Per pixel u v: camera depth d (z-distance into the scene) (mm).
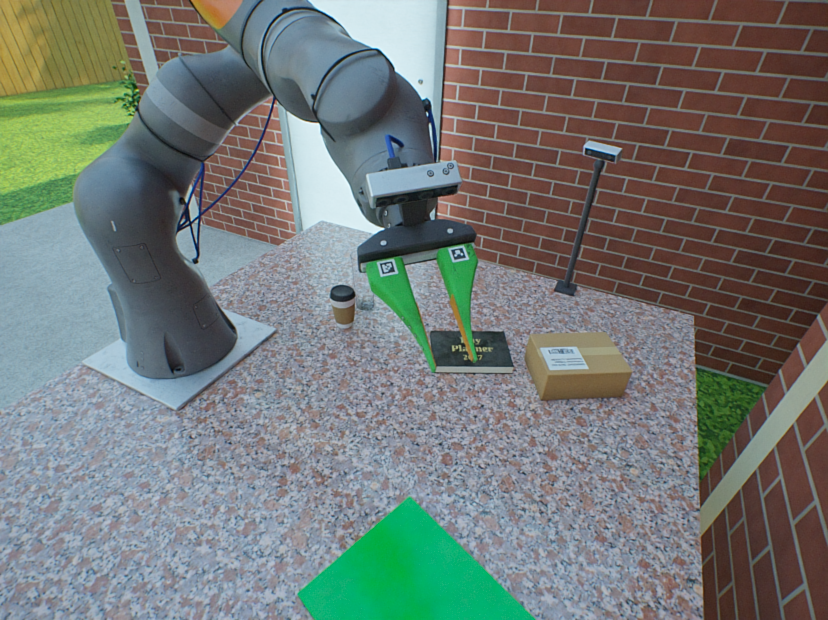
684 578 682
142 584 647
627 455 864
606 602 651
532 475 819
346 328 1154
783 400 897
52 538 695
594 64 1791
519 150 2096
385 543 703
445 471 819
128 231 774
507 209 2278
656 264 2105
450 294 457
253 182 2936
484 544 713
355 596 640
